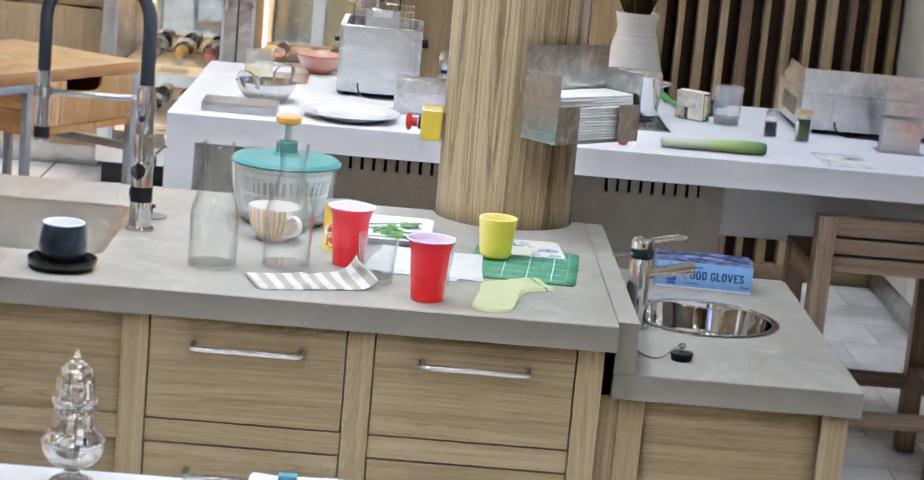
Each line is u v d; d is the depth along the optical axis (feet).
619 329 12.505
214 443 12.578
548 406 12.544
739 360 13.128
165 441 12.591
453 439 12.583
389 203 19.506
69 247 12.434
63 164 31.314
